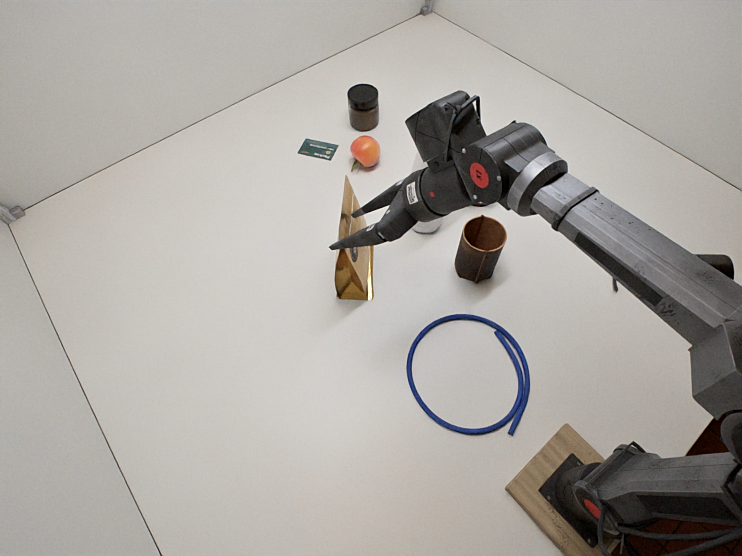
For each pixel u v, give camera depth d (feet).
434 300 2.499
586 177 2.981
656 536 1.189
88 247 2.746
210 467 2.049
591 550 1.797
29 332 2.128
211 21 2.914
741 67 2.503
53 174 2.901
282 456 2.070
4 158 2.636
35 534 1.279
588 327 2.392
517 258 2.640
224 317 2.466
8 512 1.239
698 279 0.859
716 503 1.027
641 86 3.031
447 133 1.274
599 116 3.315
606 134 3.207
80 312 2.500
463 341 2.363
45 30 2.347
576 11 3.083
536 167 1.061
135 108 2.973
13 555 1.152
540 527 1.873
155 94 3.000
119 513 1.786
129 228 2.820
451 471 2.022
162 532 1.908
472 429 2.094
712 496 1.027
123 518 1.788
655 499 1.248
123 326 2.447
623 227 0.961
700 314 0.828
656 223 2.762
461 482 1.996
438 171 1.419
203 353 2.354
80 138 2.862
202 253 2.703
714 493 1.016
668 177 2.970
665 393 2.190
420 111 1.320
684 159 3.060
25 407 1.674
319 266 2.636
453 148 1.286
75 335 2.423
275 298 2.525
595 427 2.111
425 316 2.446
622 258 0.929
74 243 2.765
